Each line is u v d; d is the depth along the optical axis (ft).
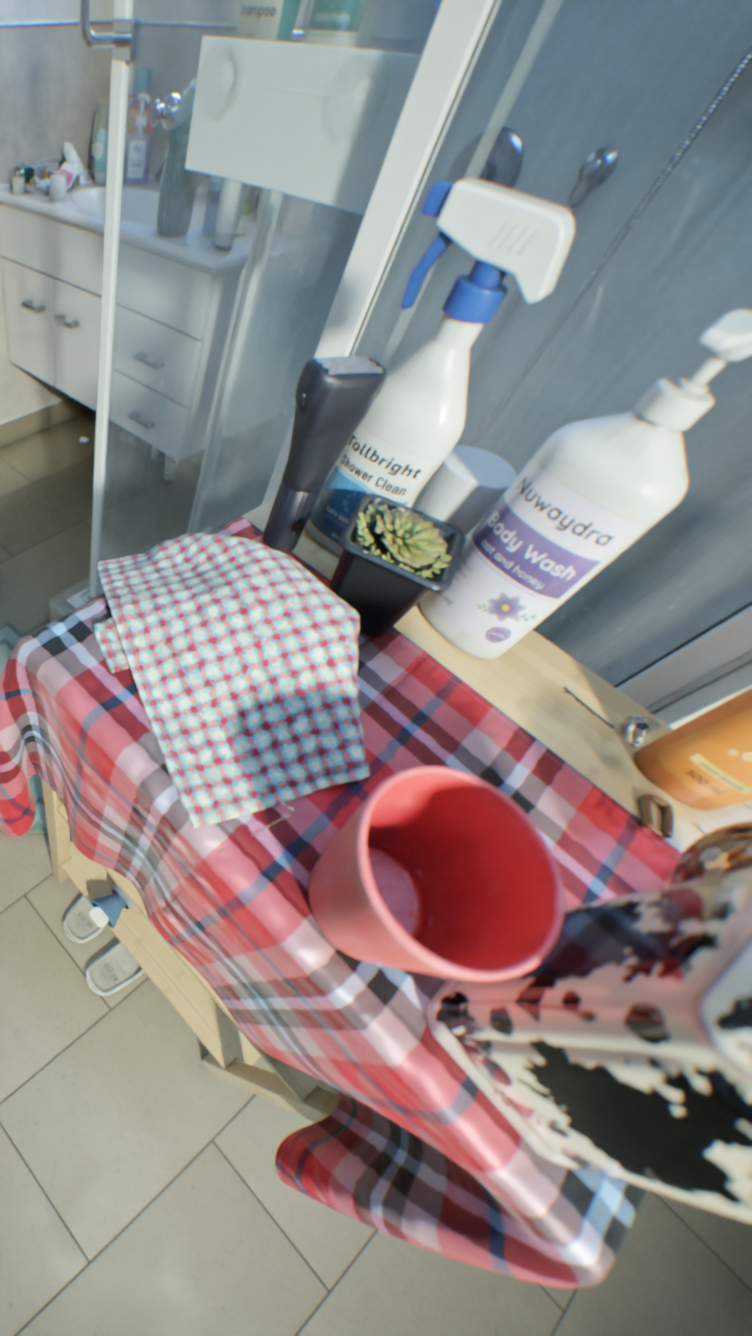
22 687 1.441
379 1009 0.893
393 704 1.247
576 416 3.065
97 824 1.568
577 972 0.638
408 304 1.034
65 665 1.301
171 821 1.118
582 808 1.096
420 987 0.917
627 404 2.831
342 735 1.100
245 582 1.239
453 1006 0.832
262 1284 2.455
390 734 1.203
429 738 1.197
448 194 0.871
